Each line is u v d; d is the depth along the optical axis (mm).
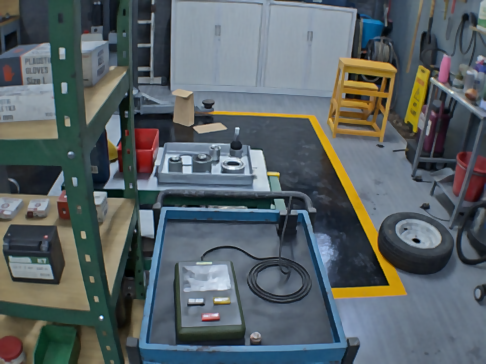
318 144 3671
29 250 767
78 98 566
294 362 722
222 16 4354
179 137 3621
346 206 2821
